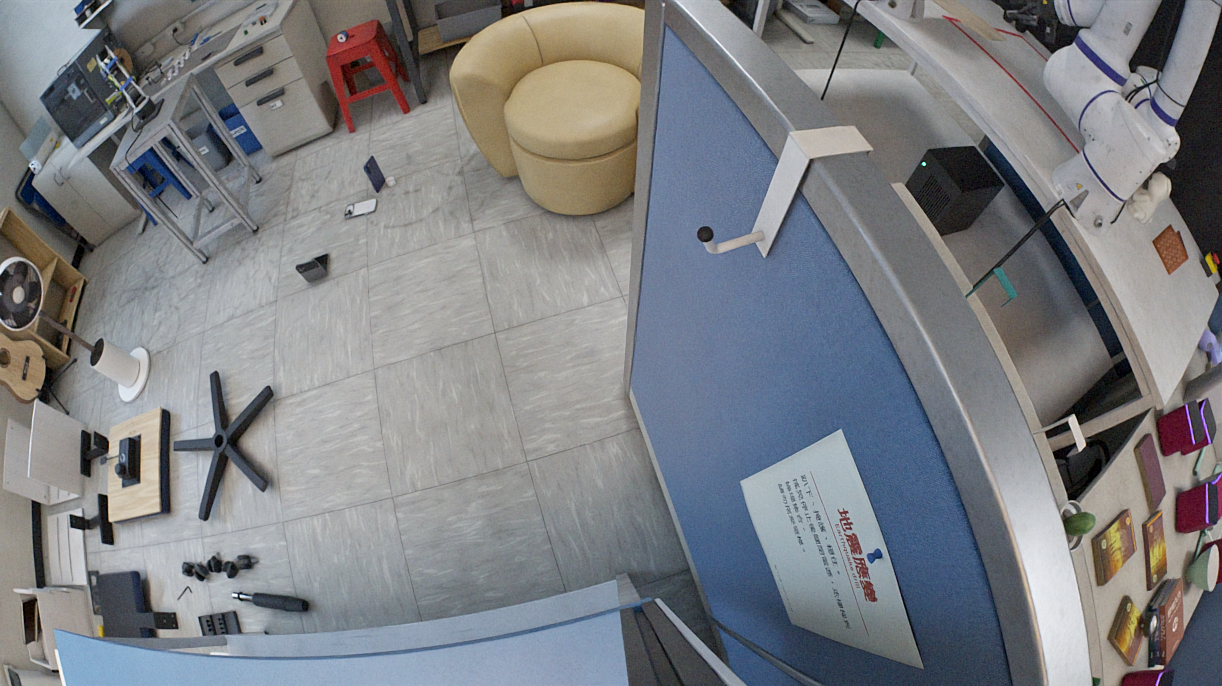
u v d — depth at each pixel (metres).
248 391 1.436
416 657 0.424
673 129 0.471
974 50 0.958
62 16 0.731
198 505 1.233
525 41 1.468
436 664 0.422
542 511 1.301
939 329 0.213
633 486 1.335
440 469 1.347
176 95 1.160
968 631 0.196
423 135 1.986
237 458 1.265
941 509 0.222
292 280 1.645
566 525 1.285
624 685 0.419
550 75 1.481
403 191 1.829
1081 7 0.498
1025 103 0.855
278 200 1.848
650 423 1.175
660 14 0.389
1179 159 0.699
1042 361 1.253
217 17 1.524
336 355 1.504
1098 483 0.581
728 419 0.577
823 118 0.282
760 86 0.295
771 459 0.471
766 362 0.425
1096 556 0.512
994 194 1.285
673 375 0.798
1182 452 0.565
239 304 1.600
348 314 1.575
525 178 1.624
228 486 1.277
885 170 1.608
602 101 1.409
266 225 1.782
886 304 0.238
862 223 0.242
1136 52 0.699
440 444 1.380
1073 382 1.214
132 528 1.146
